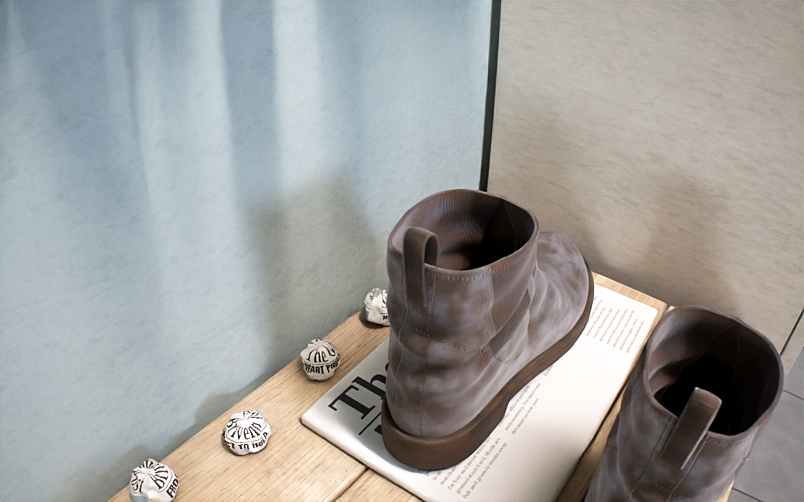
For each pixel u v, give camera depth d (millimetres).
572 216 594
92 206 291
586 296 491
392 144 497
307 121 405
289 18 353
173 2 282
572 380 444
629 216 549
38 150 252
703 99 444
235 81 340
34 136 248
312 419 413
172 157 324
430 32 478
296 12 355
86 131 272
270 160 391
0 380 273
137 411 370
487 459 385
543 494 359
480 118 605
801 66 372
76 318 306
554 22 503
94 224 296
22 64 228
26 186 254
